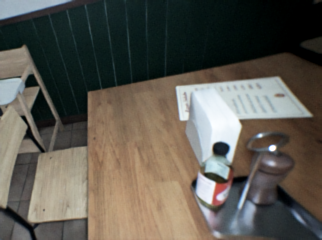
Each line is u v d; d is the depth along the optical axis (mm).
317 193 594
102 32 1575
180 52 1639
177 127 820
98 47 1646
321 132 699
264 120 759
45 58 1729
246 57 1646
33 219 1026
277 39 1572
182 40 1584
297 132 709
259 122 758
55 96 1959
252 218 568
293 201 565
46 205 1060
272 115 766
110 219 640
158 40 1591
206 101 639
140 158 761
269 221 560
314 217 538
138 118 901
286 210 571
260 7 1458
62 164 1213
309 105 769
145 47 1627
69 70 1784
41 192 1118
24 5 1507
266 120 758
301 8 1475
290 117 749
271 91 839
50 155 1283
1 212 1637
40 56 1721
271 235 543
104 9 1481
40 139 1575
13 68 1617
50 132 2137
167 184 673
